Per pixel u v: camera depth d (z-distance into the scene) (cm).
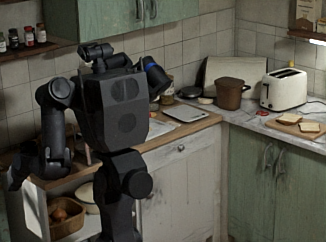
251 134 332.2
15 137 303.3
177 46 364.4
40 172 226.4
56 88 225.9
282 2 364.0
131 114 233.5
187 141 330.5
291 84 338.3
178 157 328.8
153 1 303.5
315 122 321.9
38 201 279.4
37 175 227.8
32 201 284.2
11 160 291.8
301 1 338.0
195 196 347.6
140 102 233.7
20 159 245.1
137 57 344.9
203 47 380.2
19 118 302.0
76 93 235.2
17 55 275.0
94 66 243.4
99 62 243.5
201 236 361.3
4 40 273.4
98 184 249.0
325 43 332.4
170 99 355.9
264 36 379.9
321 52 352.0
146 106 235.9
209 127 340.1
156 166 318.8
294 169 316.2
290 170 318.4
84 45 243.0
